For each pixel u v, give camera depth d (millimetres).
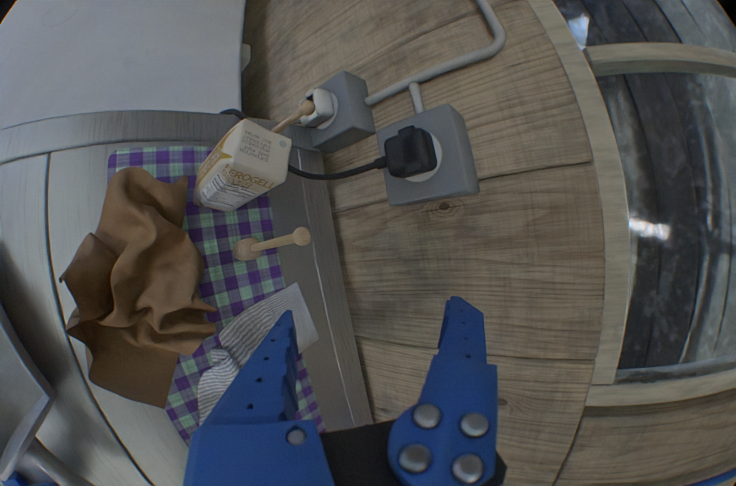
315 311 291
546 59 151
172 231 144
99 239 119
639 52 89
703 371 84
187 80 245
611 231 166
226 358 175
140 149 147
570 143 164
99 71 138
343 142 303
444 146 200
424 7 205
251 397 57
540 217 197
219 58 278
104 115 115
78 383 91
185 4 204
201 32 243
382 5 236
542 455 209
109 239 129
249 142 133
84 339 90
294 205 278
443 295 277
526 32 152
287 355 78
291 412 67
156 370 144
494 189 220
